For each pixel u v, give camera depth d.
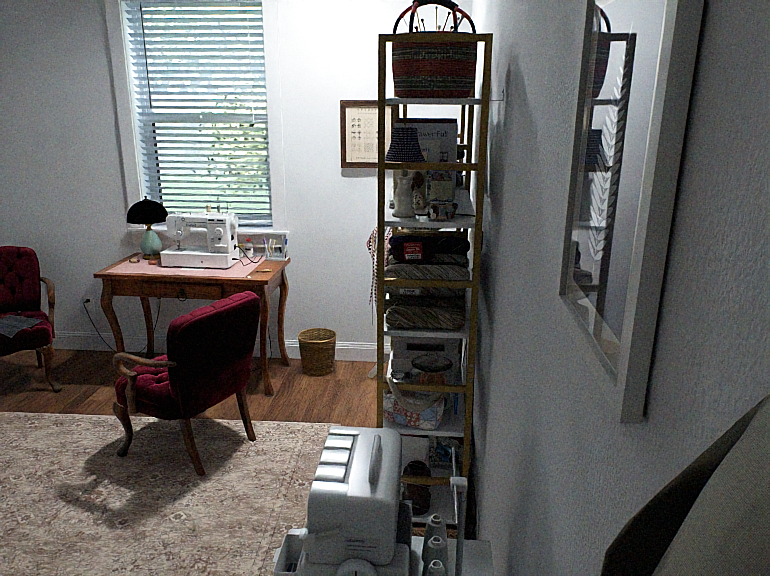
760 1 0.374
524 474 1.198
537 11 1.216
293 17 3.718
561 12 0.978
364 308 4.241
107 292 3.755
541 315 1.070
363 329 4.288
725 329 0.405
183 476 3.022
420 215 1.887
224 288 3.677
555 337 0.946
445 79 1.700
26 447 3.262
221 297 3.677
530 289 1.196
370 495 1.063
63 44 3.884
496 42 2.046
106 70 3.909
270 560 2.483
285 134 3.932
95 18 3.820
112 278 3.696
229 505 2.811
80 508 2.786
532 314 1.164
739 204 0.392
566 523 0.836
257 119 4.053
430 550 1.195
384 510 1.045
